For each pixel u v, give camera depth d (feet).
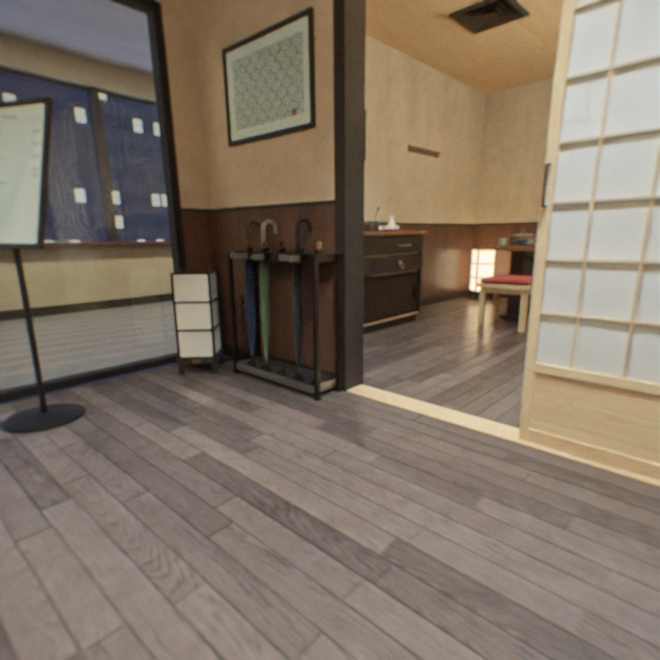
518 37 12.933
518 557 3.870
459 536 4.128
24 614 3.382
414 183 15.338
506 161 17.907
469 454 5.628
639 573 3.710
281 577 3.661
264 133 8.021
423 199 15.899
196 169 9.379
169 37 8.620
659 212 4.649
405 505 4.591
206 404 7.362
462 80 16.372
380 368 9.212
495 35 12.757
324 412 6.976
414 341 11.478
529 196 17.550
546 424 5.760
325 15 6.781
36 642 3.154
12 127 6.156
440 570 3.722
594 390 5.314
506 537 4.117
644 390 4.953
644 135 4.628
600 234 5.021
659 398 4.904
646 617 3.304
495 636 3.135
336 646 3.063
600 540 4.088
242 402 7.431
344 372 7.808
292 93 7.461
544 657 2.992
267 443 5.968
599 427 5.351
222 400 7.532
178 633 3.182
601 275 5.082
